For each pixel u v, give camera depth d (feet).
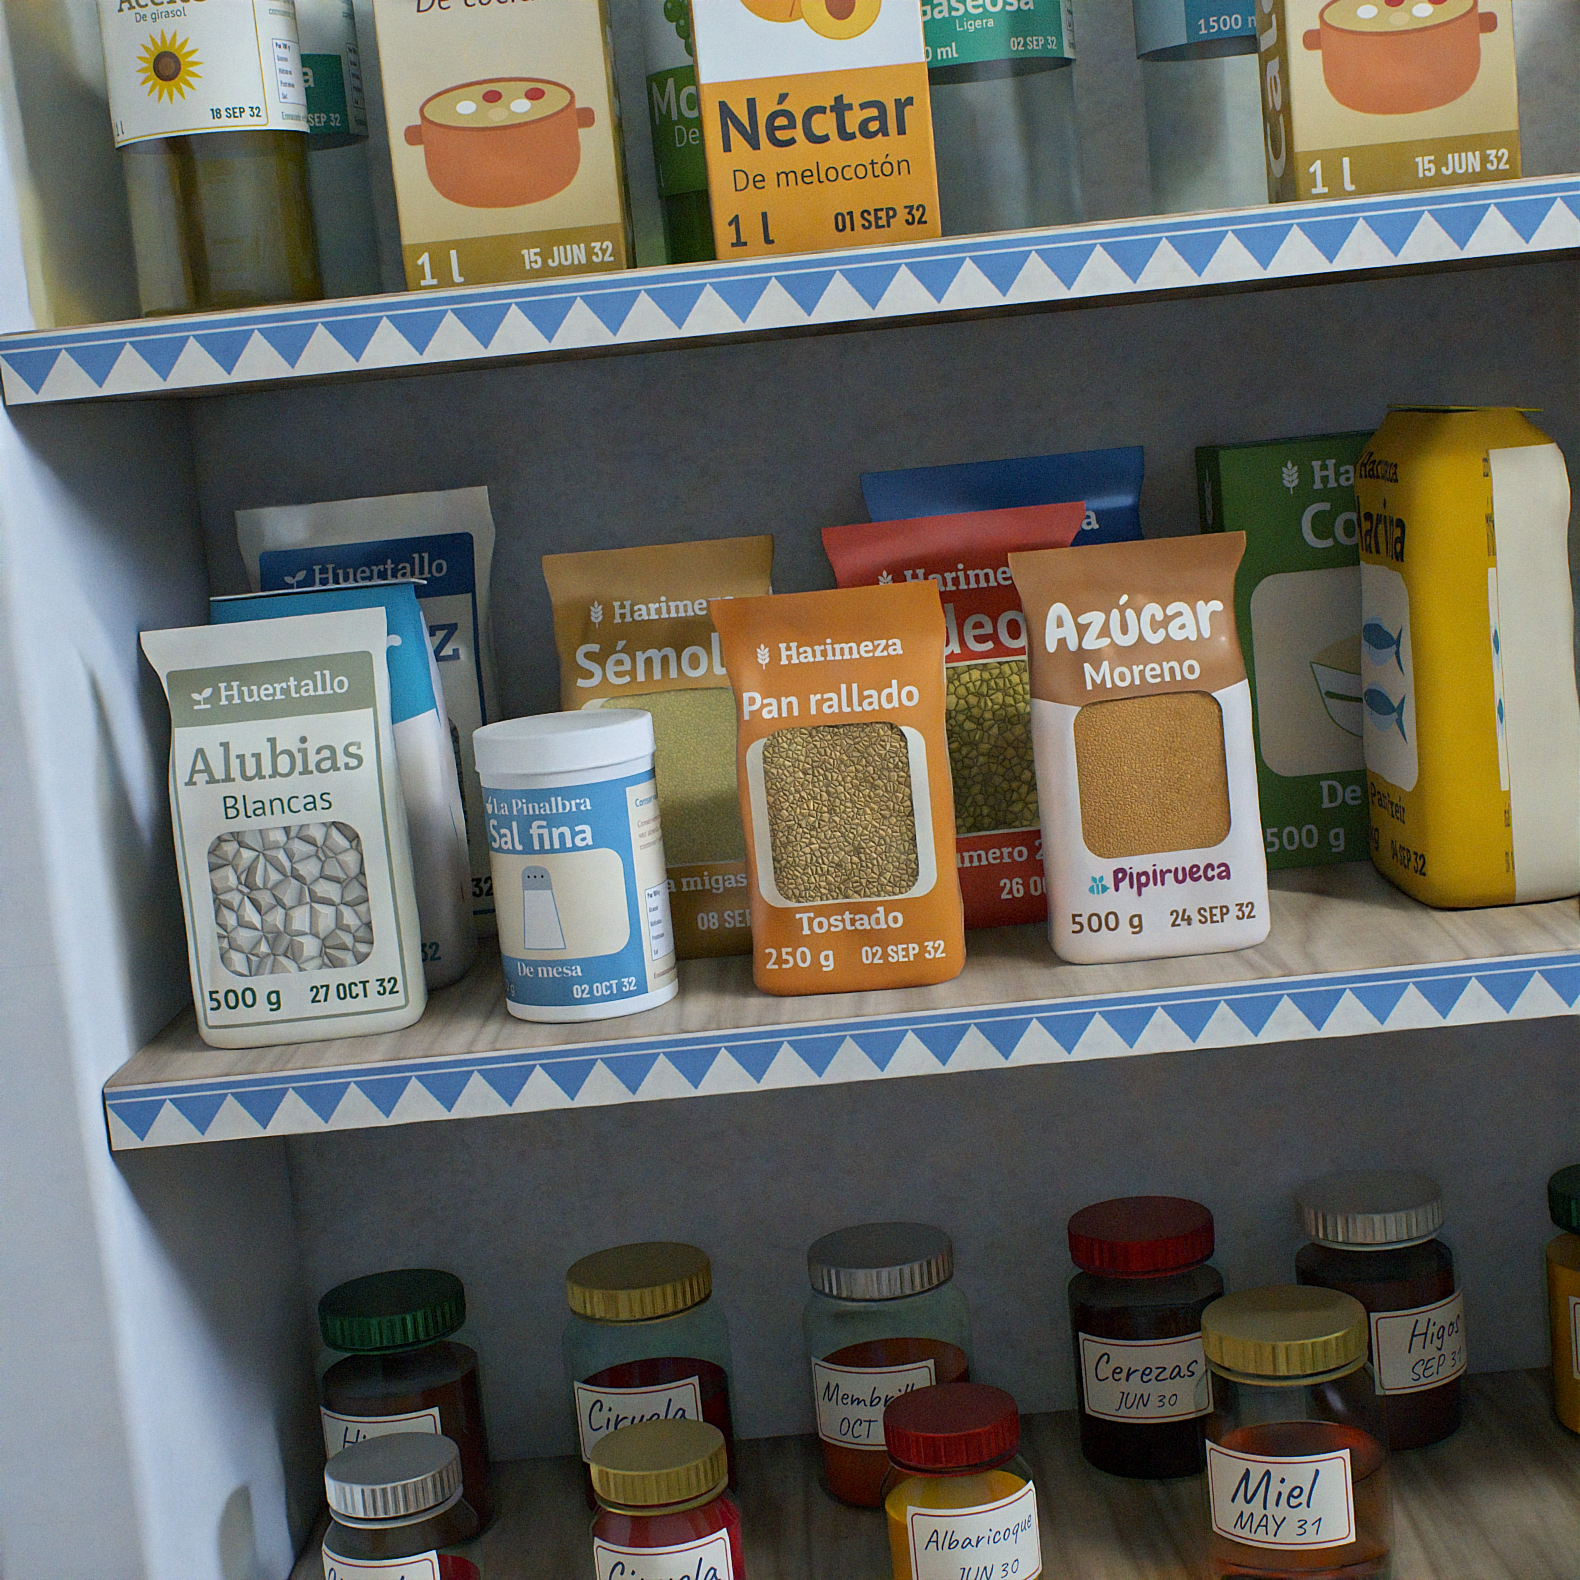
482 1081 3.605
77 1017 3.580
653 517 4.534
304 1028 3.723
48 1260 3.625
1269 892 4.094
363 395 4.507
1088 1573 4.110
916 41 3.528
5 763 3.521
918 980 3.692
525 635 4.568
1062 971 3.710
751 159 3.548
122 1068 3.699
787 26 3.521
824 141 3.545
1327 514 4.181
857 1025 3.588
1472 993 3.571
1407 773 3.850
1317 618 4.204
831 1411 4.397
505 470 4.524
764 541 3.992
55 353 3.462
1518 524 3.732
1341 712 4.228
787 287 3.439
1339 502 4.179
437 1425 4.365
